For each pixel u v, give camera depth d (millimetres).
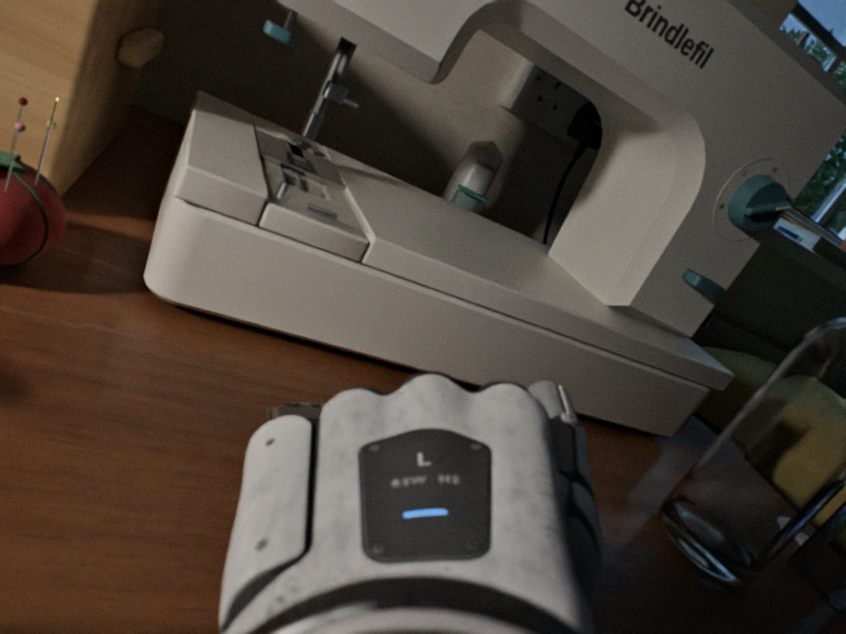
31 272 258
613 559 283
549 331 358
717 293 412
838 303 1086
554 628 61
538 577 94
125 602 154
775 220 416
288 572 99
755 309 1026
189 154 261
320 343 314
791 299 1041
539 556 100
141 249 324
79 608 147
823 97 374
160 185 419
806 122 380
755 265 970
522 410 145
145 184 408
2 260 235
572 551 114
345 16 273
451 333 333
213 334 285
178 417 224
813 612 334
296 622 60
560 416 188
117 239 321
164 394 231
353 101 341
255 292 285
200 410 233
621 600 258
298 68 616
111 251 307
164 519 182
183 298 276
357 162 443
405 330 323
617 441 415
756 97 359
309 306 298
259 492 122
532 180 766
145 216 363
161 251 268
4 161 238
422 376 158
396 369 347
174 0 555
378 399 151
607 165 451
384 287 305
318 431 142
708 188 383
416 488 115
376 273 301
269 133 381
